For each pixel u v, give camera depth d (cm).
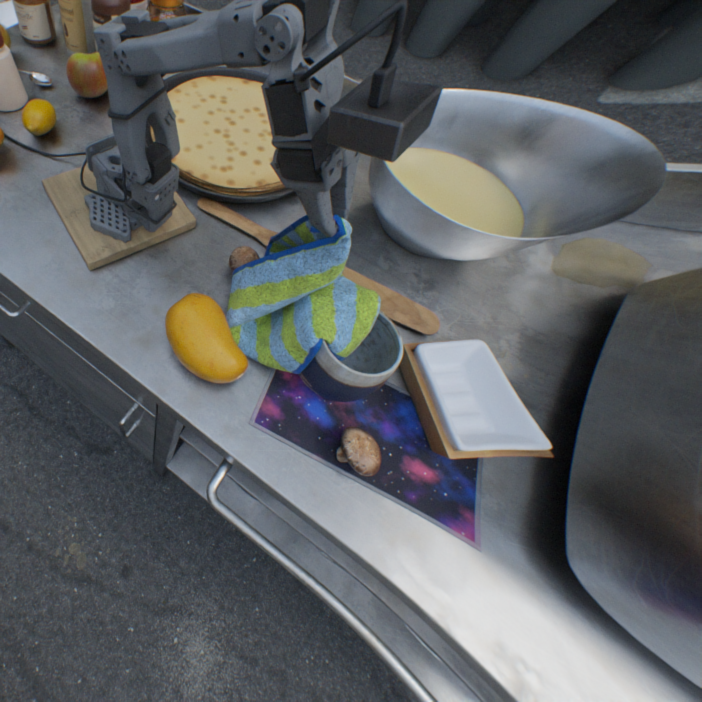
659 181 45.9
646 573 35.2
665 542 35.6
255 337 47.2
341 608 39.5
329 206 31.3
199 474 102.0
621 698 36.5
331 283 39.4
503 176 56.6
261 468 41.1
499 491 41.5
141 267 52.4
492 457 43.1
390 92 20.9
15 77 62.8
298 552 94.7
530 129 54.1
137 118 37.1
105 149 49.9
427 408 41.6
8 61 60.5
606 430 42.0
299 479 40.8
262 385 45.5
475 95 54.7
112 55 32.8
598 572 36.7
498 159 56.7
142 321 48.5
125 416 69.9
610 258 57.5
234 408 44.0
